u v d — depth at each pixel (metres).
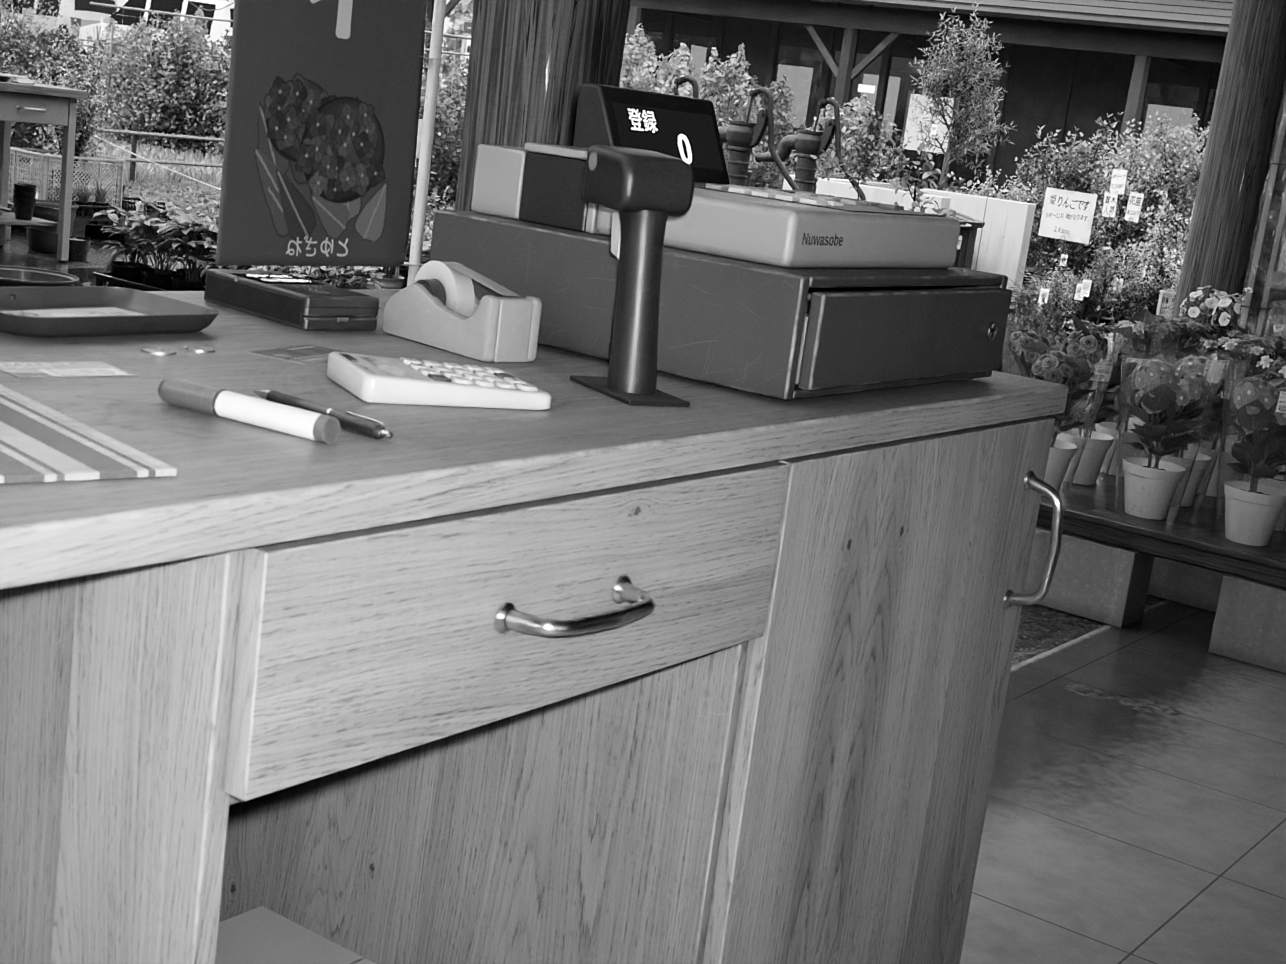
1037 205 13.860
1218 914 2.690
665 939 1.517
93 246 9.384
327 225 3.108
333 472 1.015
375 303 1.592
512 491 1.119
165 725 1.003
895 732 1.690
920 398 1.617
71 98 8.386
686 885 1.499
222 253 2.931
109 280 6.530
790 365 1.468
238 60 2.871
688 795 1.489
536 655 1.183
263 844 1.804
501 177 1.677
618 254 1.434
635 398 1.387
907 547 1.620
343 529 1.000
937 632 1.719
